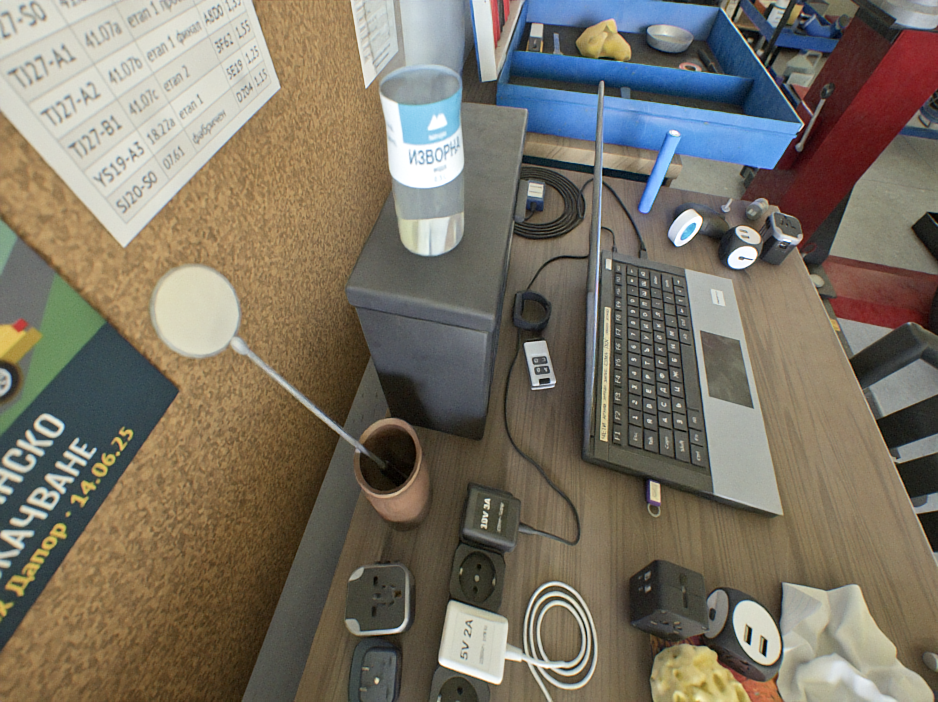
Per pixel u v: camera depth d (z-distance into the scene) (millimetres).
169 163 240
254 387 367
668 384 471
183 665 319
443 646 283
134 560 258
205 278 207
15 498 183
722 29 1020
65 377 198
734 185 2056
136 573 261
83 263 200
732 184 2061
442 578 374
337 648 342
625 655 337
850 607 331
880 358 524
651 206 686
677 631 311
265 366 240
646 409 450
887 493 410
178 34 231
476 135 412
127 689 265
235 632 389
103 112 197
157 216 239
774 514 386
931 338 476
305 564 560
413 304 281
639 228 670
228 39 269
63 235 189
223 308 217
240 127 297
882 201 1982
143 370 245
